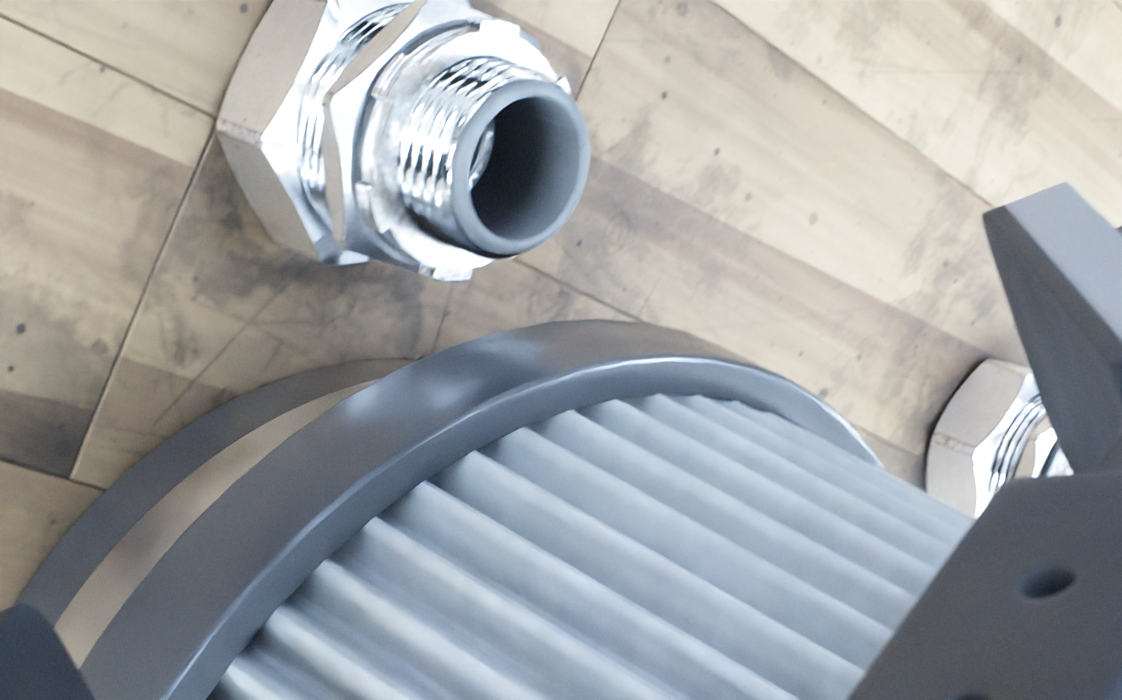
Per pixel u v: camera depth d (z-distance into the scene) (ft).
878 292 1.045
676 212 0.909
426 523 0.635
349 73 0.665
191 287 0.725
